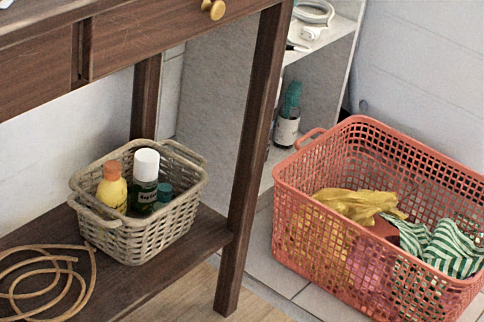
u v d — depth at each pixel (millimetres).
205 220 1449
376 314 1613
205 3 981
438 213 1934
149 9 903
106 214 1277
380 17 1884
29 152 1348
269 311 1585
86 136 1457
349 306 1627
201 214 1461
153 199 1417
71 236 1361
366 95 2002
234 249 1449
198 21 993
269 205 1866
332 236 1672
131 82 1493
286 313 1586
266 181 1793
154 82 1435
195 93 1599
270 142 1823
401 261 1610
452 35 1783
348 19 1753
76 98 1384
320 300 1631
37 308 1193
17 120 1287
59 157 1421
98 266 1311
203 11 991
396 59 1904
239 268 1487
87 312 1223
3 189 1335
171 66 1563
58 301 1215
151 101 1455
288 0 1172
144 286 1289
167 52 1531
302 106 1942
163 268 1331
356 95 1949
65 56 826
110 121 1496
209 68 1547
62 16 781
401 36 1869
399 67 1908
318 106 1911
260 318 1565
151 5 902
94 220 1242
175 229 1409
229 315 1558
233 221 1420
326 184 1967
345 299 1626
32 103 817
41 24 762
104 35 861
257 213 1835
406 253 1449
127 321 1507
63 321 1200
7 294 1203
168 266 1336
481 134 1838
